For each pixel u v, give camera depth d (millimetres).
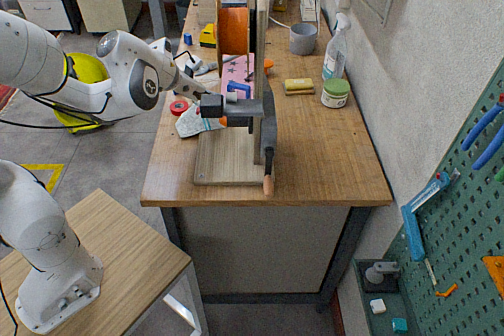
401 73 909
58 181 2121
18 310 879
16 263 976
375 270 842
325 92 1152
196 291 1132
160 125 1109
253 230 1134
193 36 1527
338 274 1286
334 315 1527
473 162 593
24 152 2295
